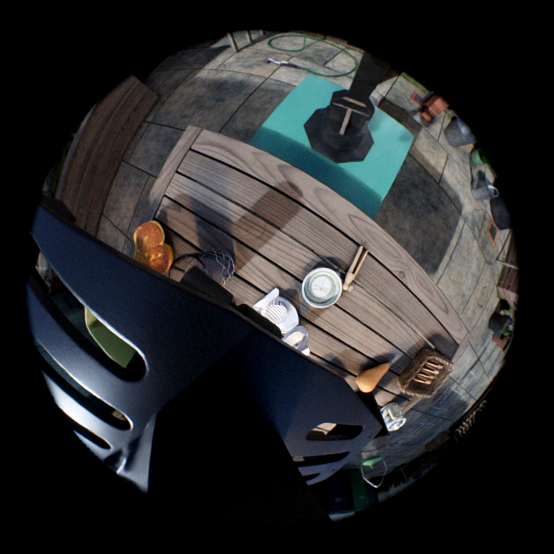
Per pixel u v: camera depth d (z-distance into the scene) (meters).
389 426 0.401
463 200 0.824
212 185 0.395
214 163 0.381
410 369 0.416
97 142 0.700
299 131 0.397
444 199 0.871
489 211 0.754
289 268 0.418
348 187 0.421
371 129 0.362
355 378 0.469
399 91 0.671
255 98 0.887
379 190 0.409
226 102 0.912
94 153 0.747
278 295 0.437
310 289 0.414
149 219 0.433
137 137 1.027
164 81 0.840
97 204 1.120
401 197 0.944
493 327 0.880
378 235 0.374
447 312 0.385
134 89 0.597
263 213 0.398
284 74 0.794
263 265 0.425
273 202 0.389
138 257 0.407
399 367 0.444
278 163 0.365
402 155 0.367
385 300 0.406
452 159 0.751
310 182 0.368
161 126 0.993
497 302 0.912
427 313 0.396
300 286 0.425
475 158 0.605
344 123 0.290
